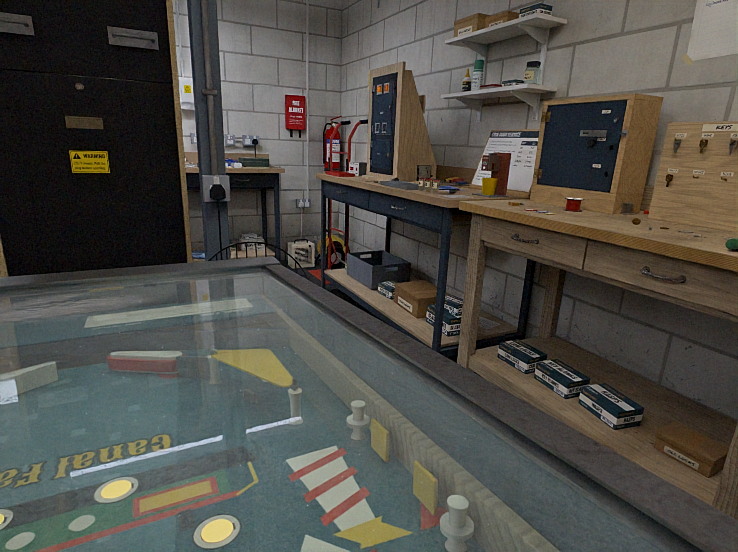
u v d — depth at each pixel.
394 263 3.271
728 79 1.506
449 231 2.007
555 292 2.171
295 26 3.872
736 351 1.565
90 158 1.453
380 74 2.709
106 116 1.442
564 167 1.808
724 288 1.089
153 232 1.598
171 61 1.481
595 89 1.935
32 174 1.397
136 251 1.590
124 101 1.453
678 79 1.641
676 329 1.736
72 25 1.343
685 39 1.608
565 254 1.488
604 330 2.012
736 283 1.066
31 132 1.368
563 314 2.203
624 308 1.916
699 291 1.139
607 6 1.851
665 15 1.659
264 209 4.154
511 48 2.325
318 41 3.992
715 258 1.064
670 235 1.260
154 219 1.588
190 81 3.555
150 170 1.540
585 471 0.200
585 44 1.955
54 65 1.349
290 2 3.803
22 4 1.281
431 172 2.761
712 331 1.625
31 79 1.334
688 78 1.612
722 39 1.508
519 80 2.180
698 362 1.678
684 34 1.610
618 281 1.353
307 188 4.297
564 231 1.435
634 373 1.908
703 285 1.130
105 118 1.442
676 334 1.739
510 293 2.509
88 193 1.477
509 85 2.205
